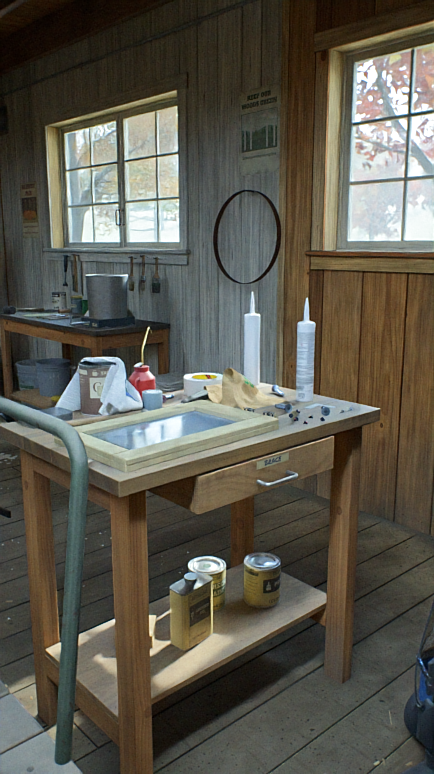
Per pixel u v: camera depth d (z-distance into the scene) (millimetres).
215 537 2979
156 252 4142
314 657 2114
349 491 1855
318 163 3144
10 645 2180
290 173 3302
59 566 2712
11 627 2284
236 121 3527
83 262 4881
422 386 2914
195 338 4037
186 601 1721
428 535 2985
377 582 2579
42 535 1704
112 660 1711
